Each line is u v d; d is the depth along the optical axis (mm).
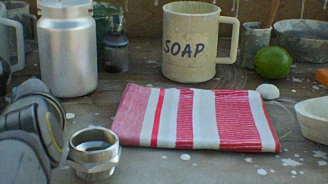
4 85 627
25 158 311
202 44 745
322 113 626
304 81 799
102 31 830
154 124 606
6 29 717
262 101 673
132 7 1000
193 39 737
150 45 975
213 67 787
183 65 759
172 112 644
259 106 660
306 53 877
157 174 516
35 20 855
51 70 682
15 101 443
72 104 690
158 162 540
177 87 759
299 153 567
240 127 600
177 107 660
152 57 900
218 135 578
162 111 648
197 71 764
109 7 930
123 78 791
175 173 519
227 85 773
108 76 798
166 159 546
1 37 701
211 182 504
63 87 689
